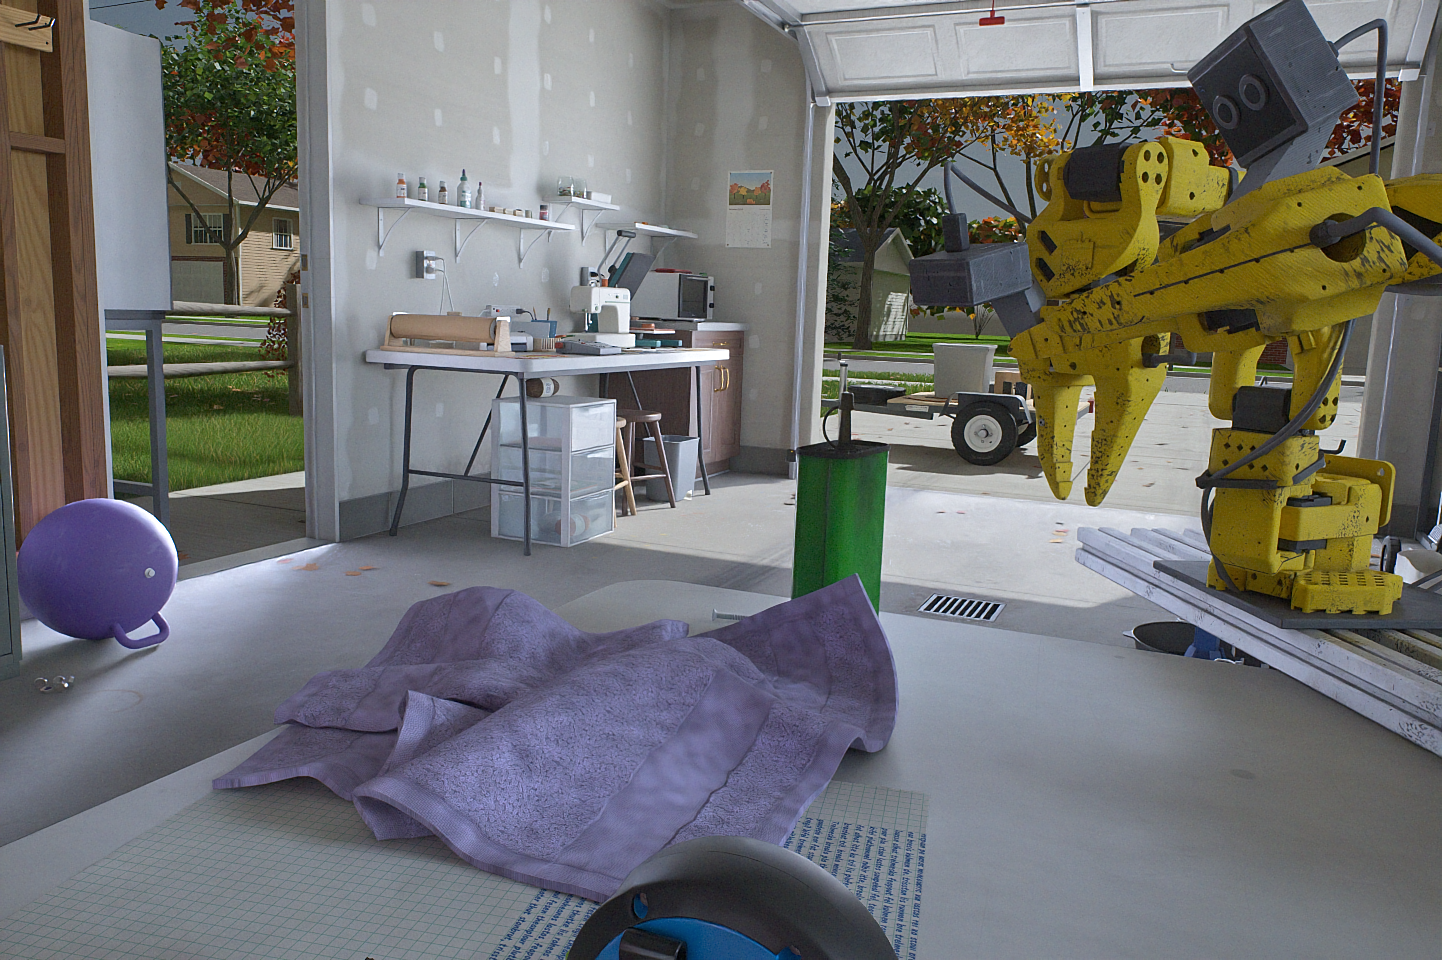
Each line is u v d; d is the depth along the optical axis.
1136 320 0.329
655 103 6.172
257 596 3.396
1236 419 0.645
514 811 0.404
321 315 4.064
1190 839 0.426
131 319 3.824
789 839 0.414
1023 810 0.446
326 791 0.440
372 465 4.322
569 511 4.217
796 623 0.600
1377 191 0.318
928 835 0.422
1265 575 0.665
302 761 0.448
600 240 5.761
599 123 5.642
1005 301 0.550
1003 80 5.475
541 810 0.407
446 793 0.397
